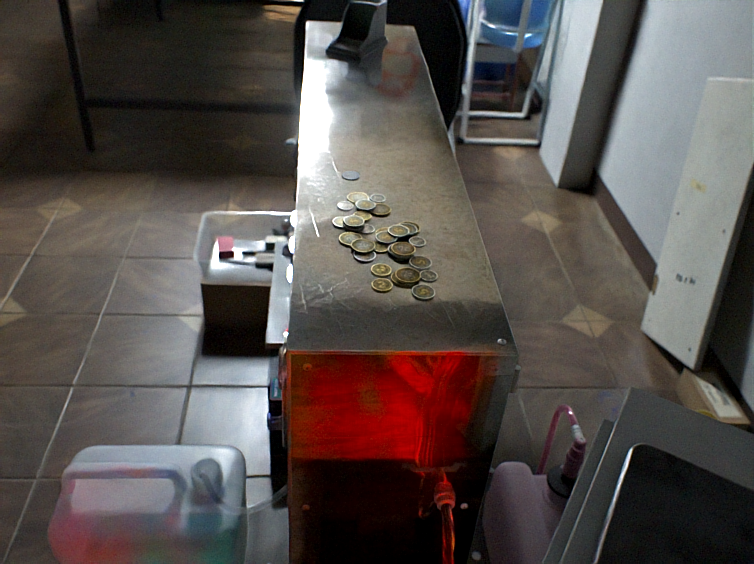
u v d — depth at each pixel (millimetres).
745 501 417
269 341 1557
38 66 3524
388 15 1672
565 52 2791
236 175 2773
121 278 2199
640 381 1980
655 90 2317
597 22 2479
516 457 1733
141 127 3056
